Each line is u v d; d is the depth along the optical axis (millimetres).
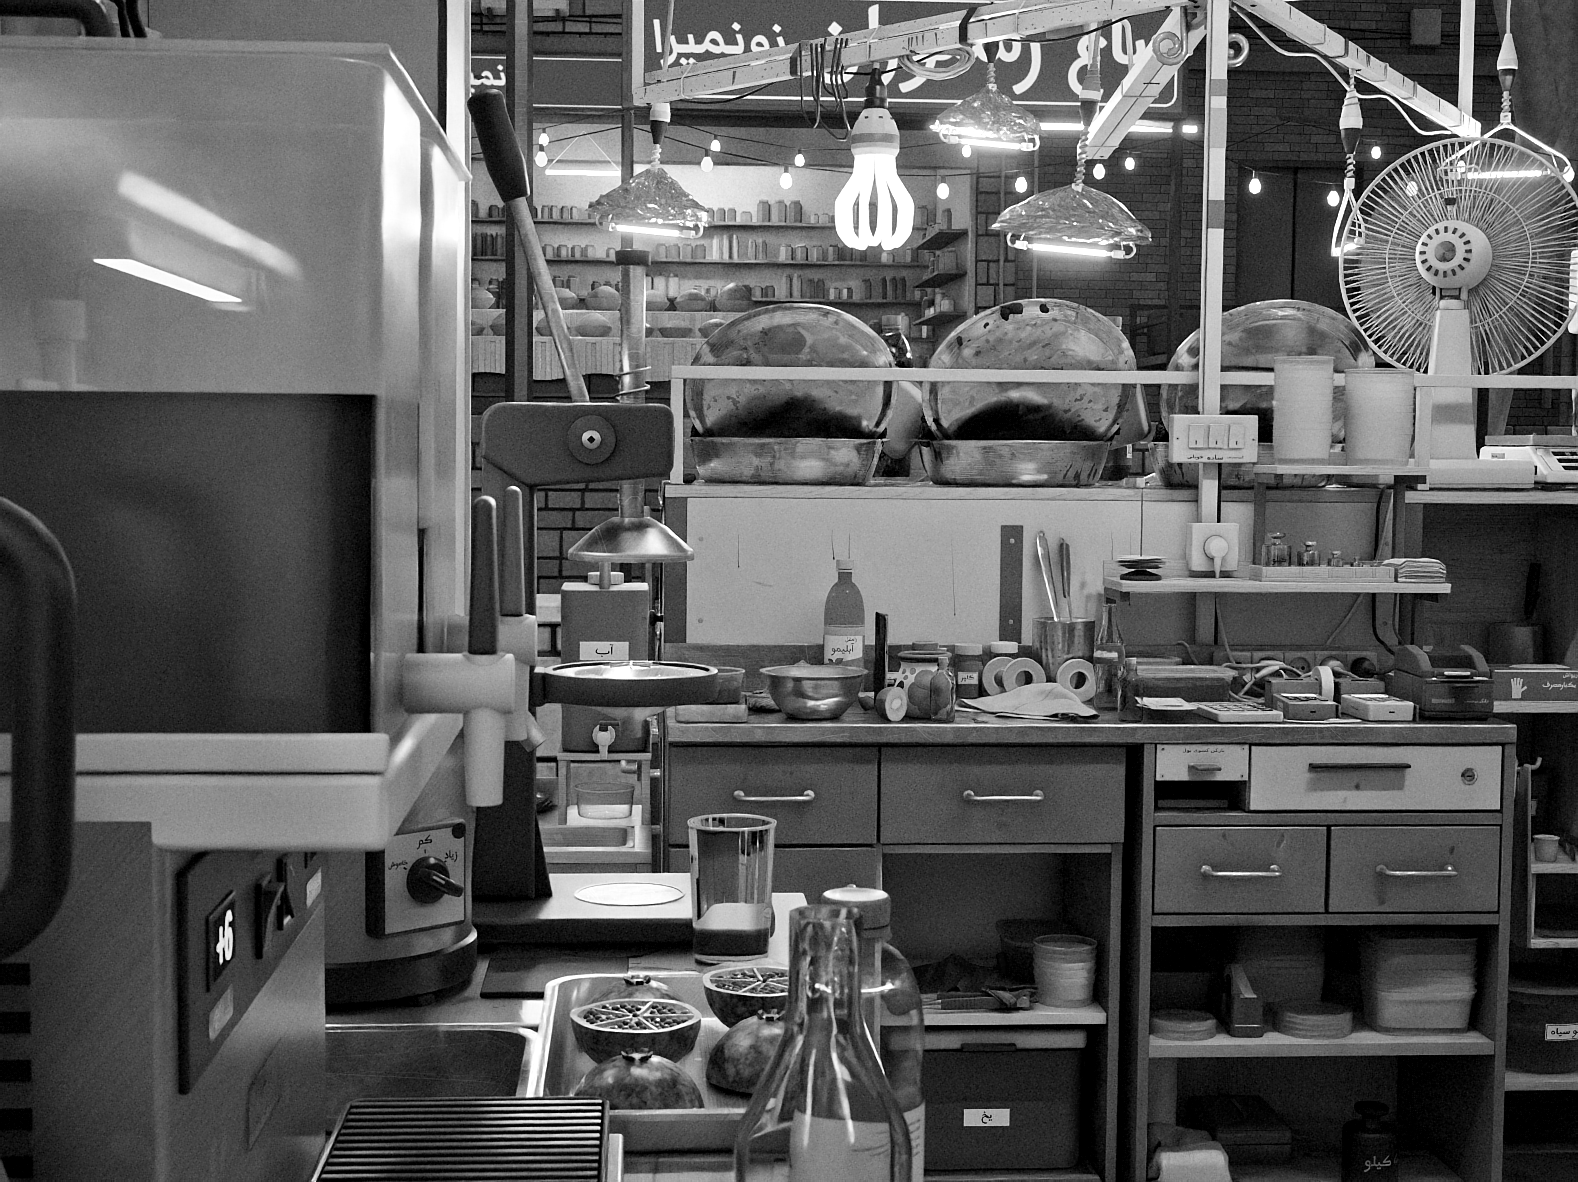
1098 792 3441
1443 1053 3497
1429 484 3989
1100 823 3444
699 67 4558
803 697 3405
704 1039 1508
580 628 3597
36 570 662
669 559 1791
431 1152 1107
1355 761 3451
